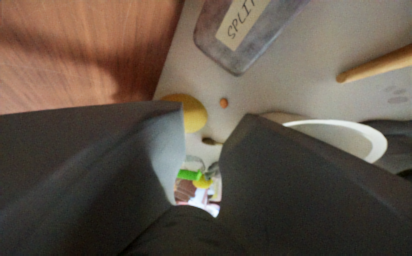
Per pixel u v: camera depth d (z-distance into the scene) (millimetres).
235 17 76
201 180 344
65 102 92
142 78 132
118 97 130
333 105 121
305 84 114
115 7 67
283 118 95
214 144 207
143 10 78
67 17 57
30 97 73
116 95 125
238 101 150
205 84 145
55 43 62
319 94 117
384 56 79
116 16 71
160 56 124
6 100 66
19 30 51
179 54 127
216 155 275
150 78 142
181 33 112
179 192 413
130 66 107
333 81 106
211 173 280
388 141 104
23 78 64
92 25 66
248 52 88
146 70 126
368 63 84
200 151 284
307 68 104
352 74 89
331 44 89
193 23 104
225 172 65
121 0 66
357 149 83
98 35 72
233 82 133
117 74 104
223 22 79
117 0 65
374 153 74
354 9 75
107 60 88
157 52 117
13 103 70
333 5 76
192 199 1622
